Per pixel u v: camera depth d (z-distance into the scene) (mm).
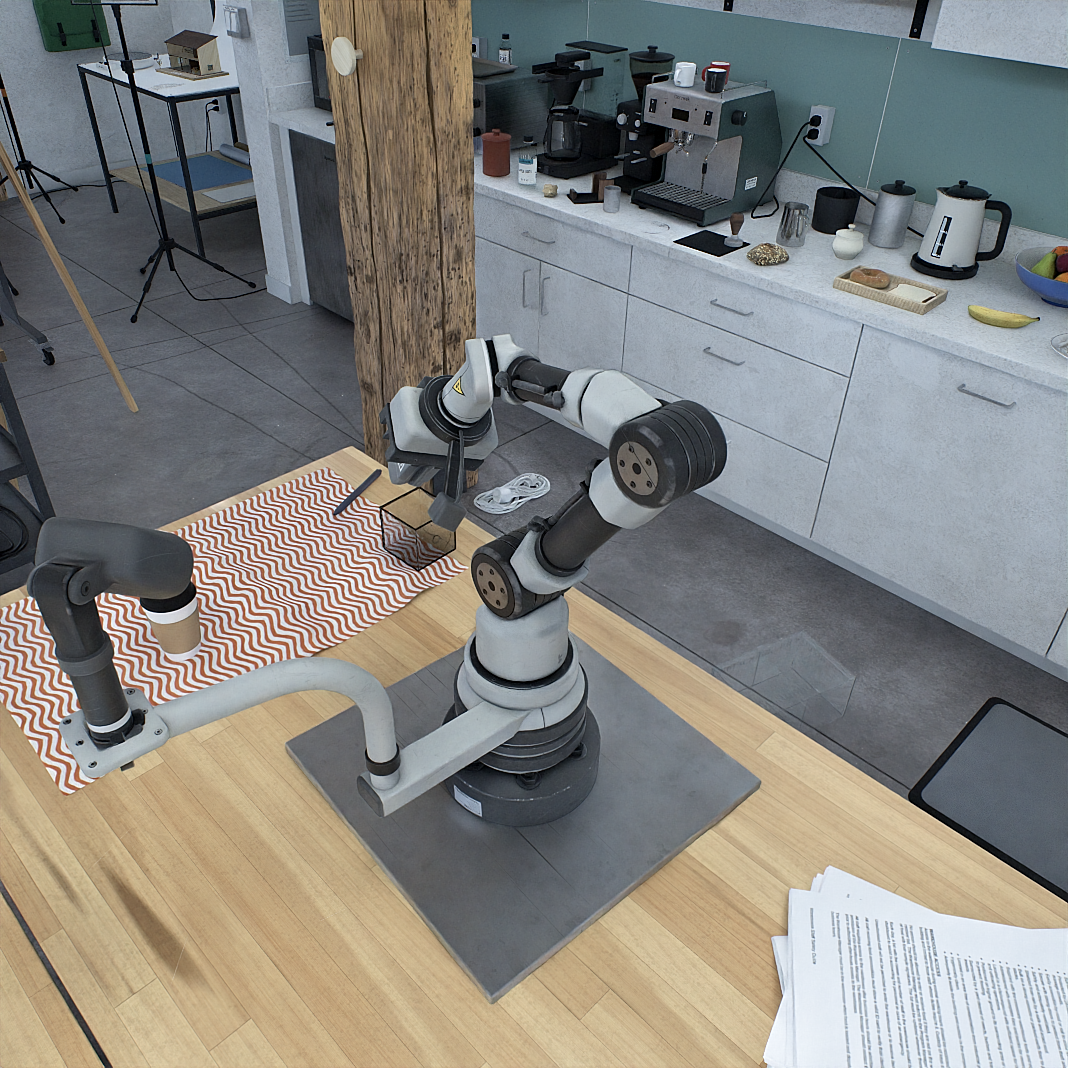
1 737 1089
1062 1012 806
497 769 973
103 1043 817
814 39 2874
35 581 573
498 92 3401
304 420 3630
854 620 2751
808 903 885
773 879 959
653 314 2968
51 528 606
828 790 1051
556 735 941
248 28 3851
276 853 972
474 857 955
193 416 3638
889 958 842
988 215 2725
